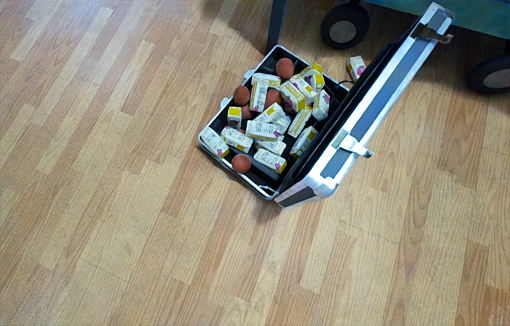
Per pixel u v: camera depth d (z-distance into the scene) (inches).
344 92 30.68
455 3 23.73
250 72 31.56
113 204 30.94
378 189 29.68
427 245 27.80
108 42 37.43
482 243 27.56
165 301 27.76
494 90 30.73
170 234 29.62
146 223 30.11
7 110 35.29
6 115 35.09
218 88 34.39
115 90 35.19
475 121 31.21
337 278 27.43
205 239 29.26
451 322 25.78
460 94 32.25
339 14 29.78
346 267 27.66
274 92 29.68
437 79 32.97
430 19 17.30
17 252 30.04
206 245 29.07
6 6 40.40
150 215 30.34
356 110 15.77
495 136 30.58
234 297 27.49
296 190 18.00
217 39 36.51
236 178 30.96
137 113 34.06
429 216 28.58
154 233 29.75
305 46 35.39
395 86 16.16
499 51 33.55
